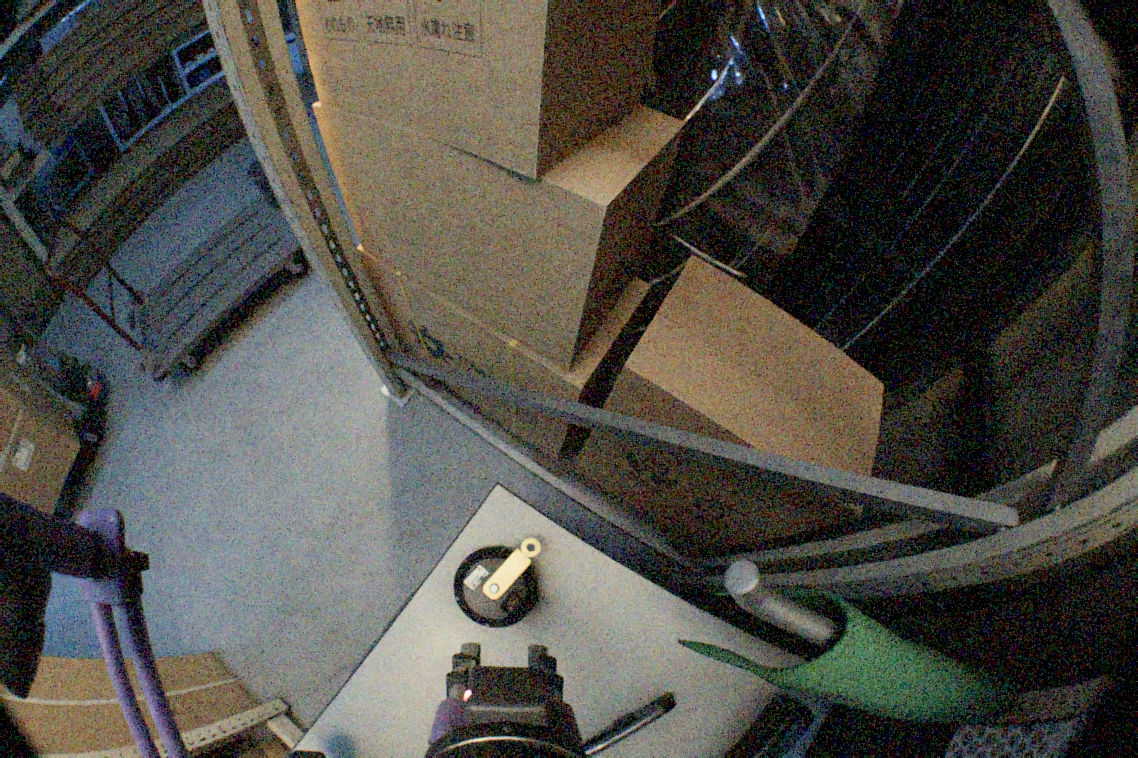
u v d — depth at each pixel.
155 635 0.765
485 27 0.283
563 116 0.375
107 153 2.270
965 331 0.559
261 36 0.367
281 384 1.341
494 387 0.762
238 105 0.410
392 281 0.869
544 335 0.681
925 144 1.053
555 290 0.565
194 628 0.840
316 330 1.464
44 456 0.646
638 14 0.348
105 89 1.027
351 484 1.200
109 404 1.172
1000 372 0.448
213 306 1.250
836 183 1.782
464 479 1.248
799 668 0.120
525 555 0.397
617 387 0.649
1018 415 0.362
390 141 0.495
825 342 0.643
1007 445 0.379
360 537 1.122
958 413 0.568
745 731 0.326
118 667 0.087
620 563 0.440
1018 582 0.216
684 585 1.057
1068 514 0.111
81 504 0.902
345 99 0.470
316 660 0.901
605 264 0.542
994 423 0.420
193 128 1.810
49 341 1.253
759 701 0.347
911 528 0.363
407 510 1.182
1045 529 0.136
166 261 1.613
